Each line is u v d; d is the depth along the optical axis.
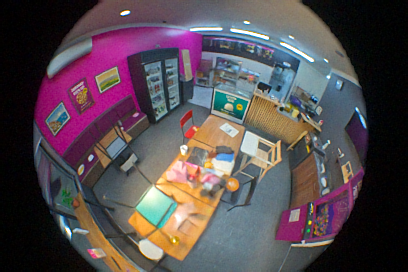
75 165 1.034
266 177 1.832
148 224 0.699
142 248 0.555
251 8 0.535
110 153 1.193
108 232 0.630
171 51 1.887
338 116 0.704
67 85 0.517
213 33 3.016
